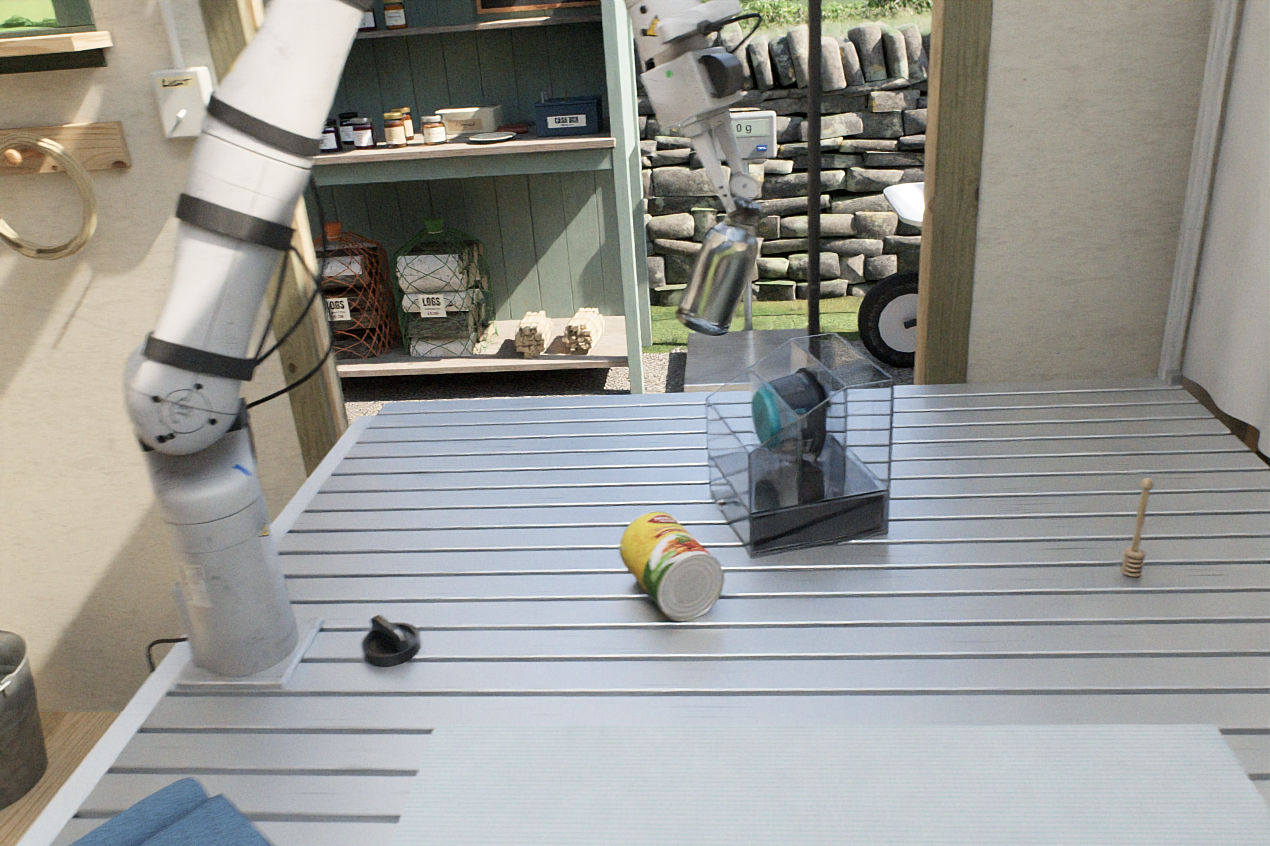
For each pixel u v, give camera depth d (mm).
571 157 3123
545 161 3135
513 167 3150
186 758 890
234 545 929
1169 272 1532
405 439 1485
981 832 755
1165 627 961
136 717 951
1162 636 949
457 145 3166
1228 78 1412
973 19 1401
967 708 879
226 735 914
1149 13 1385
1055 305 1567
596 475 1336
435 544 1201
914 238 4140
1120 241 1518
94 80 1538
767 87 4036
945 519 1179
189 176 826
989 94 1446
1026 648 948
